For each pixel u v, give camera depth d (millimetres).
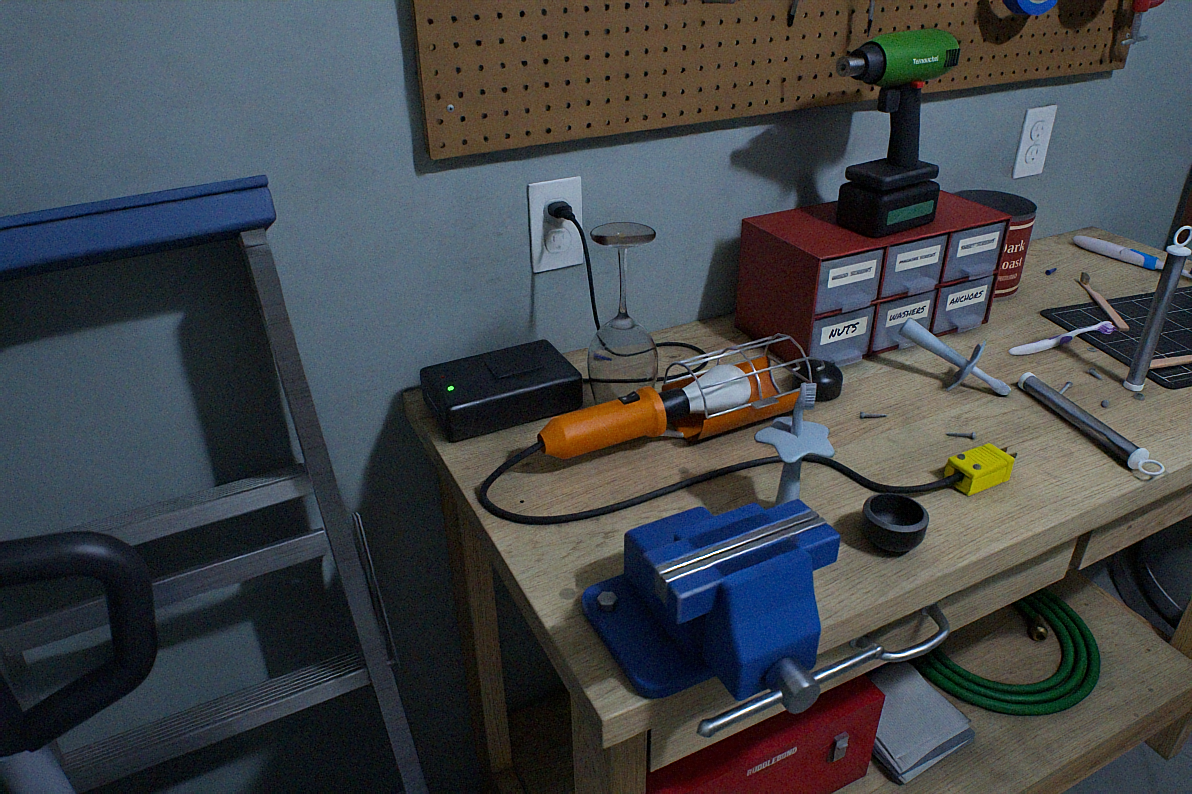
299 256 950
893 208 1060
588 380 1086
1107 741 1390
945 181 1350
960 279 1158
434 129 929
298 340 994
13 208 804
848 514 861
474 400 965
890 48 966
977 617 955
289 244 939
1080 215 1546
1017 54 1266
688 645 681
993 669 1515
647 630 712
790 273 1079
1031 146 1394
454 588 1255
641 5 969
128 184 840
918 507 813
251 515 1069
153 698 1126
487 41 911
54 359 882
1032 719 1420
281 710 1042
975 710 1440
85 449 939
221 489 954
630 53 990
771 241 1099
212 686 1160
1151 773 1594
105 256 775
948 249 1121
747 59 1062
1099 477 906
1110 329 1181
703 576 607
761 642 614
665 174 1114
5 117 768
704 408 923
